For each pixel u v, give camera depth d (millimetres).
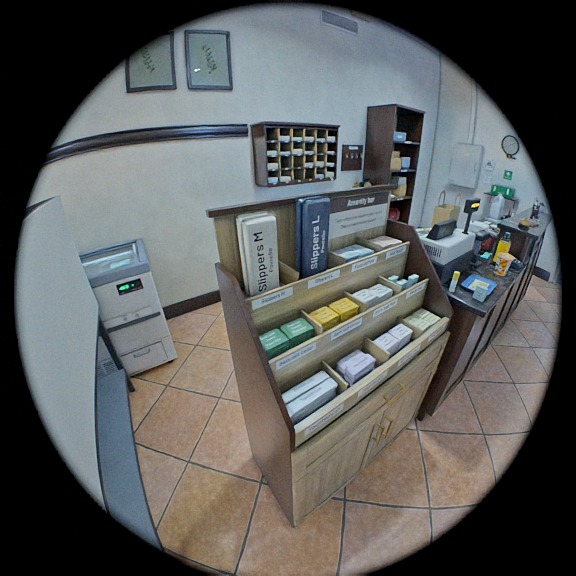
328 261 968
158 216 2072
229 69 1865
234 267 797
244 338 706
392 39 2596
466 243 1208
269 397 660
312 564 883
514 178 3009
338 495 1142
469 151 3362
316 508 1010
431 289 1068
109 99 1504
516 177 2977
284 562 895
